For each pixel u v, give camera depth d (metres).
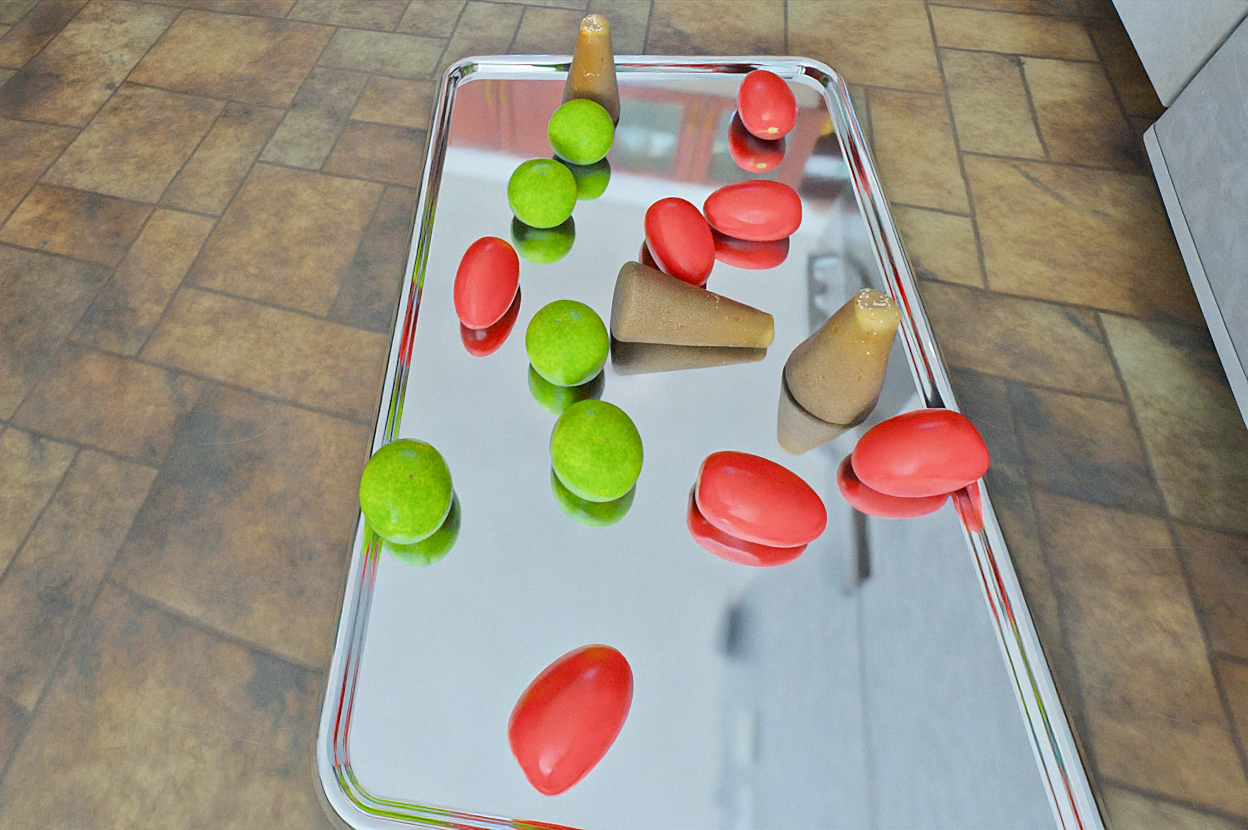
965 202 0.603
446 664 0.426
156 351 0.586
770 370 0.524
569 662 0.387
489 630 0.435
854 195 0.617
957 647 0.407
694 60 0.729
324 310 0.596
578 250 0.609
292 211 0.670
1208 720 0.377
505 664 0.423
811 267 0.576
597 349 0.499
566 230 0.623
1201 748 0.371
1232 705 0.380
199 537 0.488
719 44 0.763
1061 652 0.402
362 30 0.841
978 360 0.514
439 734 0.405
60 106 0.805
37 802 0.404
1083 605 0.415
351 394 0.545
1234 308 0.420
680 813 0.373
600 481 0.443
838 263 0.576
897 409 0.496
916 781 0.373
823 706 0.396
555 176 0.598
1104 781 0.366
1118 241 0.565
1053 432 0.478
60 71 0.847
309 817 0.388
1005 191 0.606
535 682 0.387
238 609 0.457
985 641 0.408
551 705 0.370
